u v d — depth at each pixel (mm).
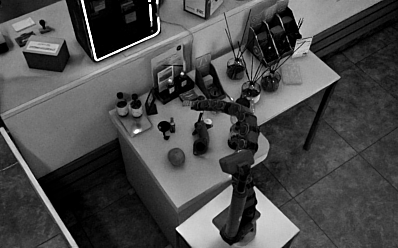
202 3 2325
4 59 2201
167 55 2285
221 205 2091
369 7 3398
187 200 2058
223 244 1980
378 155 3130
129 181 2931
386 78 3562
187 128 2298
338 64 3642
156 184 2274
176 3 2480
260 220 2051
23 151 2239
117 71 2235
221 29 2499
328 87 2549
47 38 2130
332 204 2899
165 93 2374
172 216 2302
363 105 3394
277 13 2625
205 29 2415
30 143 2228
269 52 2522
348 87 3498
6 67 2170
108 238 2731
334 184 2986
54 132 2277
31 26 2343
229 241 1789
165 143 2240
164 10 2443
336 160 3098
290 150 3139
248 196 1731
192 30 2356
